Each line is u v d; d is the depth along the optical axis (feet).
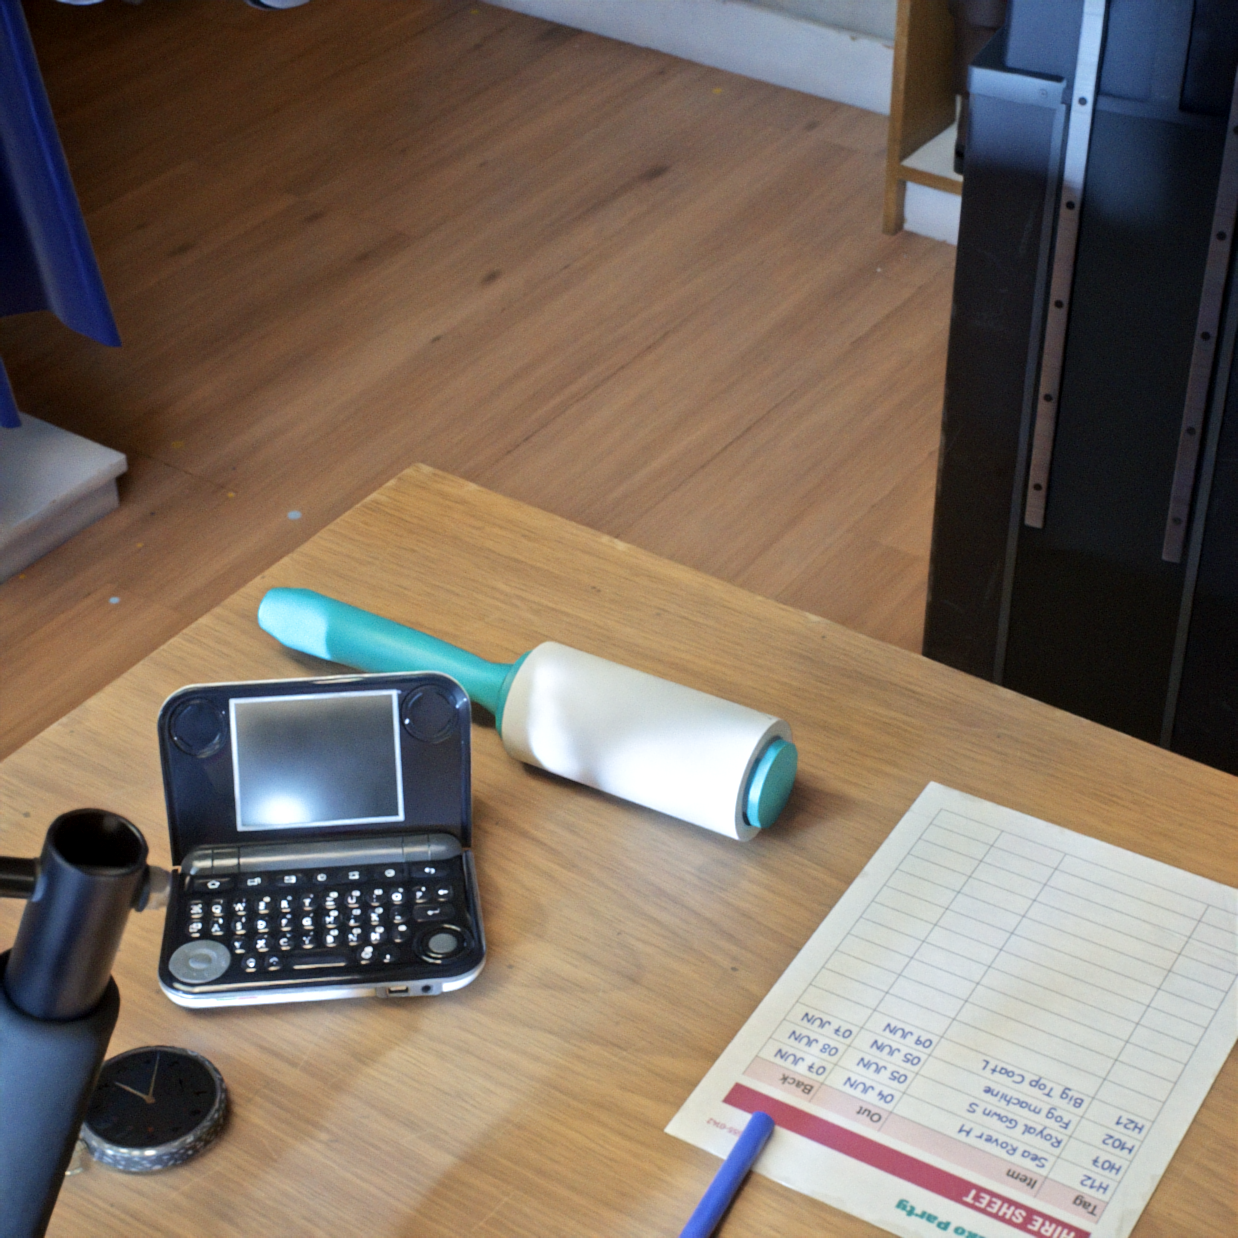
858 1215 2.771
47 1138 2.220
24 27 7.597
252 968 3.004
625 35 12.328
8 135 7.817
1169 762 3.380
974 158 4.700
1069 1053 2.960
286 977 2.991
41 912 2.096
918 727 3.439
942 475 5.099
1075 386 4.858
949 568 5.211
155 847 3.251
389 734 3.177
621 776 3.238
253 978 2.990
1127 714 5.210
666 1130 2.867
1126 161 4.573
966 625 5.269
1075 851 3.236
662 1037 2.984
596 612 3.647
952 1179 2.811
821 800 3.320
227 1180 2.816
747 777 3.214
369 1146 2.854
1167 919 3.138
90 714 3.466
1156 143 4.530
